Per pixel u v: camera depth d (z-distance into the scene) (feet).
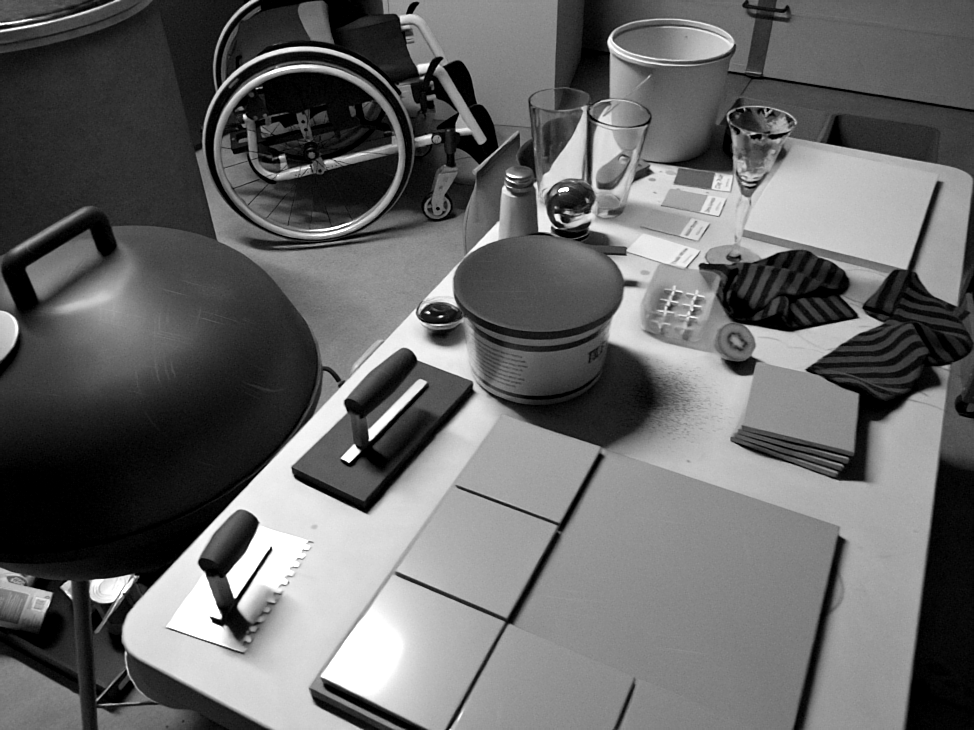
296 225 8.790
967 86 10.570
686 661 2.210
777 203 4.046
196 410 2.769
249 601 2.411
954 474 6.002
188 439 2.751
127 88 5.260
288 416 3.060
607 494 2.655
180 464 2.746
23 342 2.721
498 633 2.251
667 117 4.286
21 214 5.271
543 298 2.906
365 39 8.648
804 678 2.169
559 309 2.855
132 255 3.029
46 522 2.646
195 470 2.779
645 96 4.249
